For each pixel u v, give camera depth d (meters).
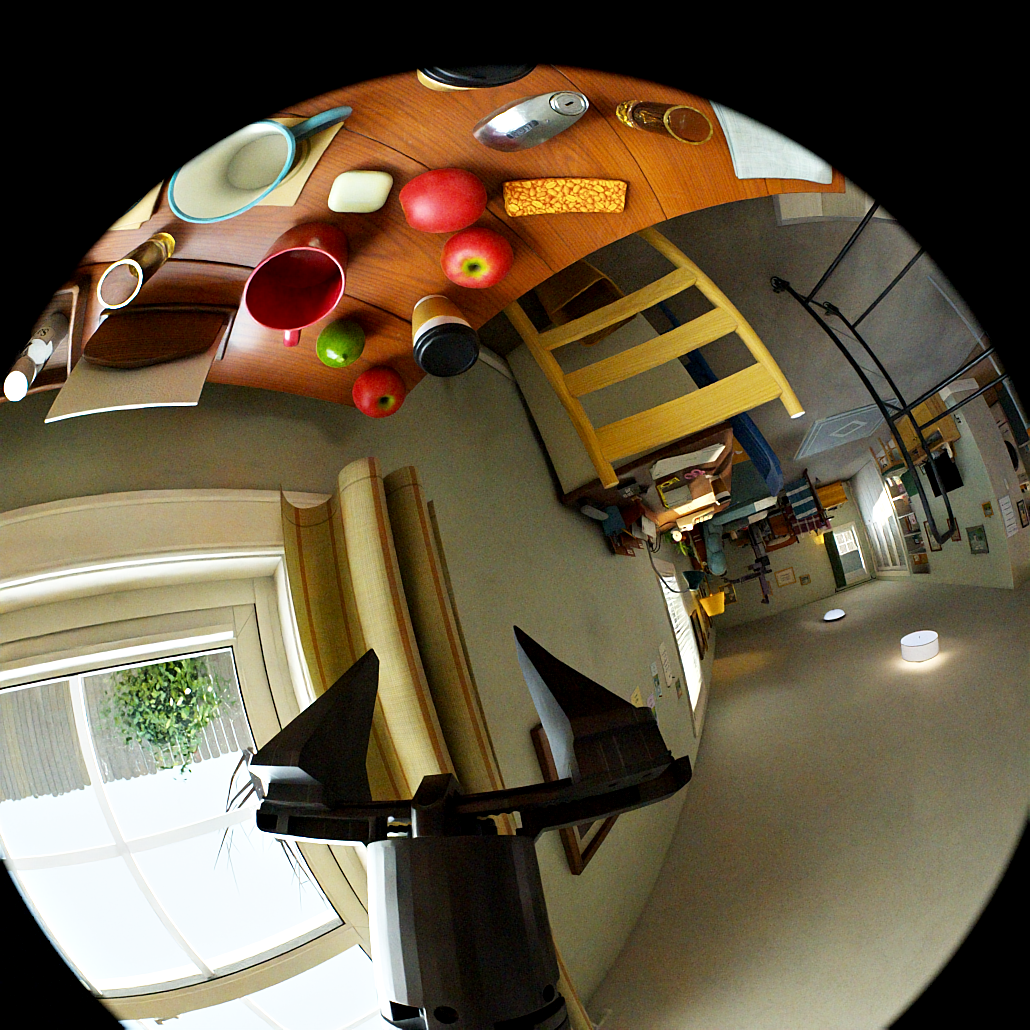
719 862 0.865
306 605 0.291
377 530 0.262
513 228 0.152
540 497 0.915
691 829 1.155
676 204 0.096
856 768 0.818
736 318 0.275
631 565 1.500
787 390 0.283
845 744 1.026
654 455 0.785
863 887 0.306
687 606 2.877
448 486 0.609
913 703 0.800
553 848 0.558
